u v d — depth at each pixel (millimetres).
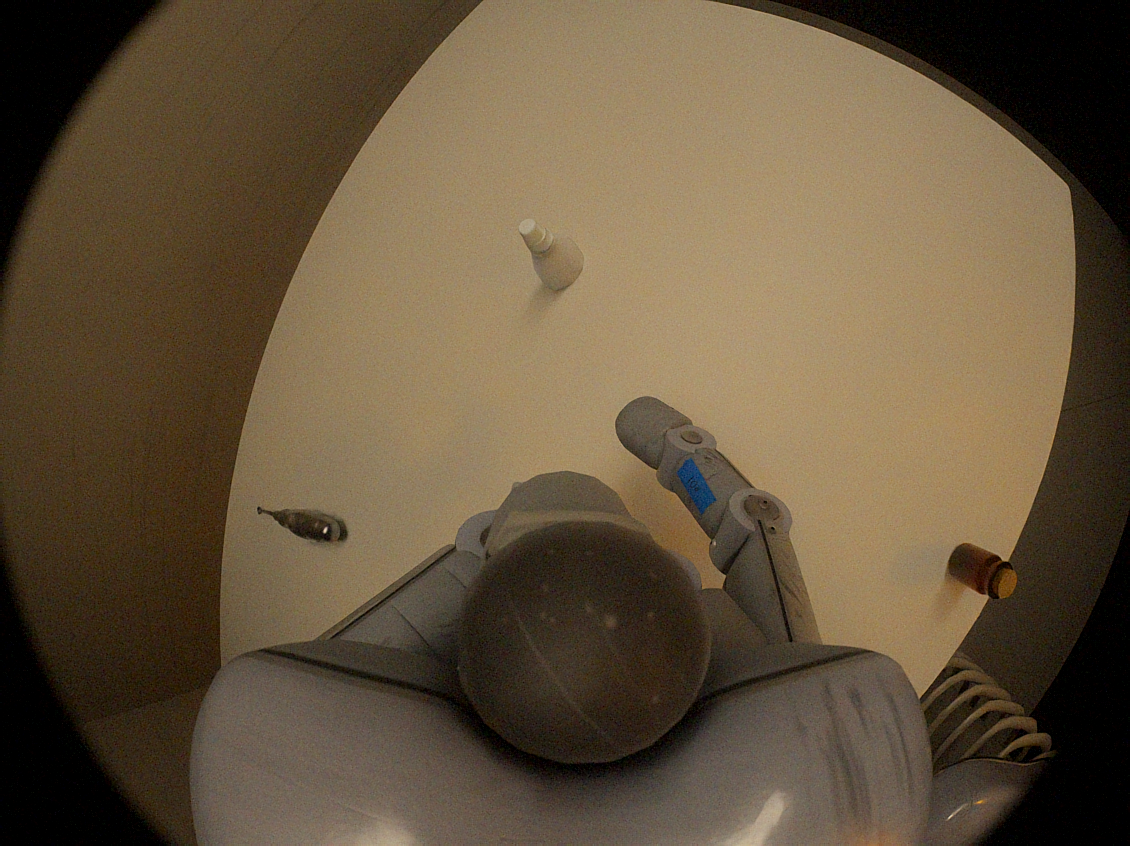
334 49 383
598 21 271
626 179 256
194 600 604
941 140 172
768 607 67
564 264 241
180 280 395
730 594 77
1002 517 160
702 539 232
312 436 346
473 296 290
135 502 426
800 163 216
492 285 285
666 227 246
